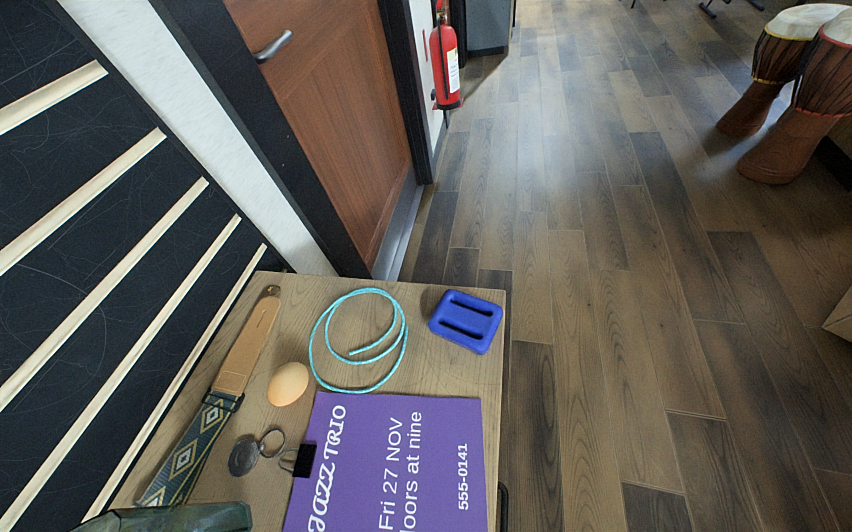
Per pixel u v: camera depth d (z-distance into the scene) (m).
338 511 0.302
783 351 0.979
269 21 0.657
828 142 1.361
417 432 0.331
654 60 2.207
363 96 1.127
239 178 0.522
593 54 2.448
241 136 0.521
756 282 1.125
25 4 0.270
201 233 0.443
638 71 2.160
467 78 2.642
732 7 2.458
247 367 0.407
